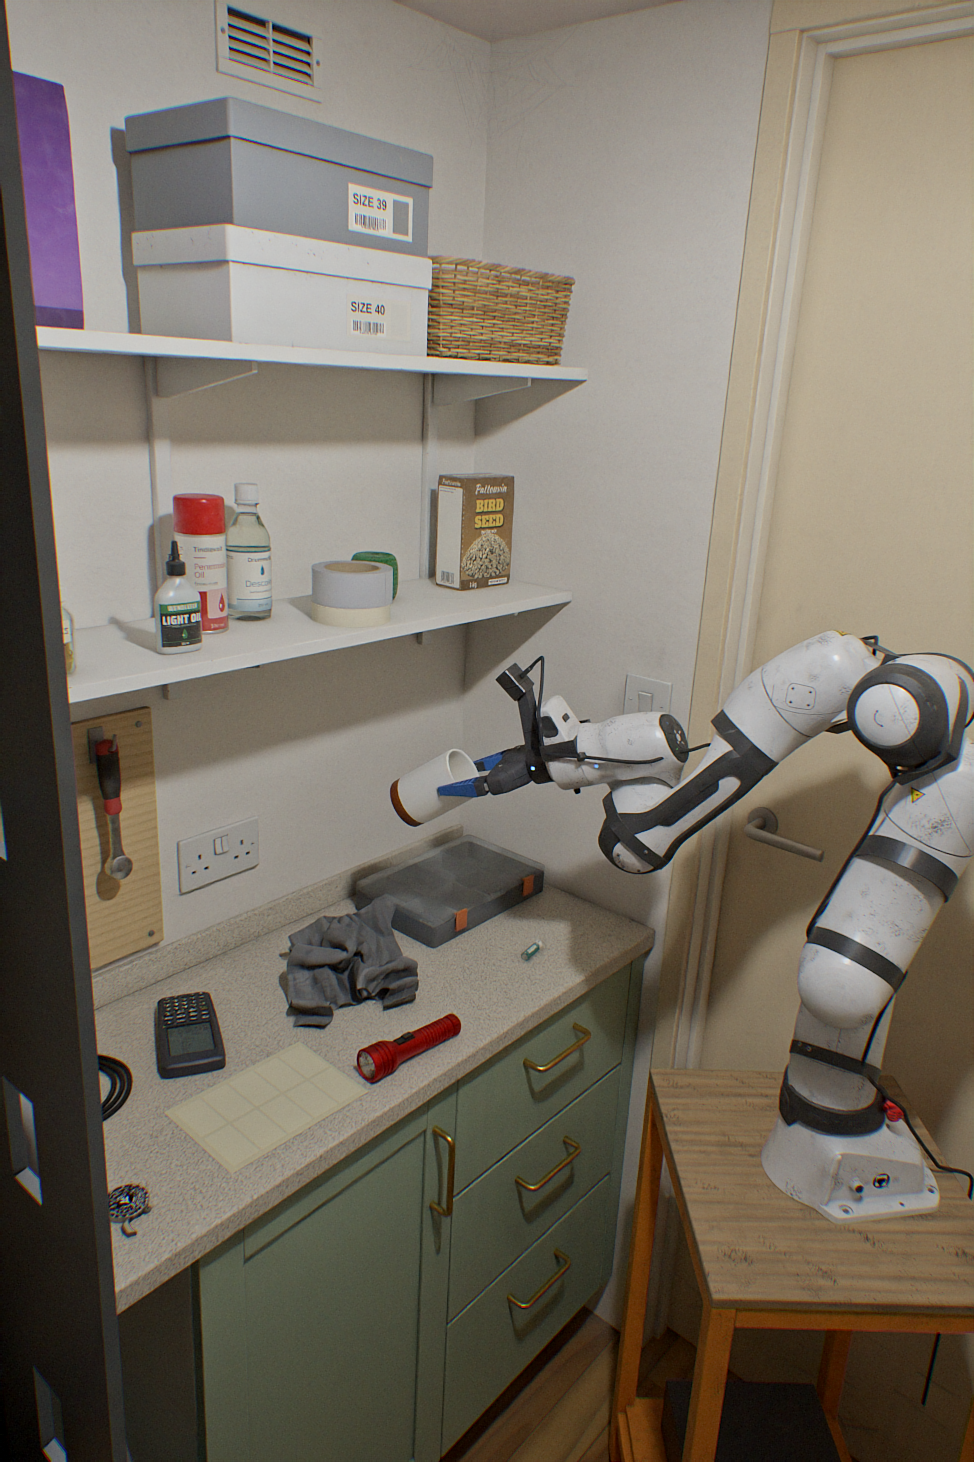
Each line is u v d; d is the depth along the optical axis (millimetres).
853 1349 1802
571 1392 1945
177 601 1233
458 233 1695
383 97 1521
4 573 106
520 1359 1828
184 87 1292
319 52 1416
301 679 1667
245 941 1688
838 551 1524
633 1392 1758
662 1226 1969
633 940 1758
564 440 1716
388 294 1317
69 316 1137
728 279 1476
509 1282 1728
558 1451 1839
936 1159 1431
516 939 1742
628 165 1541
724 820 1715
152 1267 1081
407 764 1913
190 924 1614
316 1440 1421
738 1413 1654
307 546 1611
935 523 1428
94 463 1317
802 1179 1339
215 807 1596
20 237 93
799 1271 1237
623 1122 1923
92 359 1284
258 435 1494
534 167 1646
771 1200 1342
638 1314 1705
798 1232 1294
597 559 1722
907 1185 1345
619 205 1563
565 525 1750
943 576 1435
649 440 1612
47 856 114
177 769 1525
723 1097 1532
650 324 1570
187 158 1155
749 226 1426
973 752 1153
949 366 1376
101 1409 138
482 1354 1715
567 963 1677
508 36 1618
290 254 1192
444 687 1941
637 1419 1743
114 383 1312
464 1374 1684
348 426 1616
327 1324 1376
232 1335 1227
